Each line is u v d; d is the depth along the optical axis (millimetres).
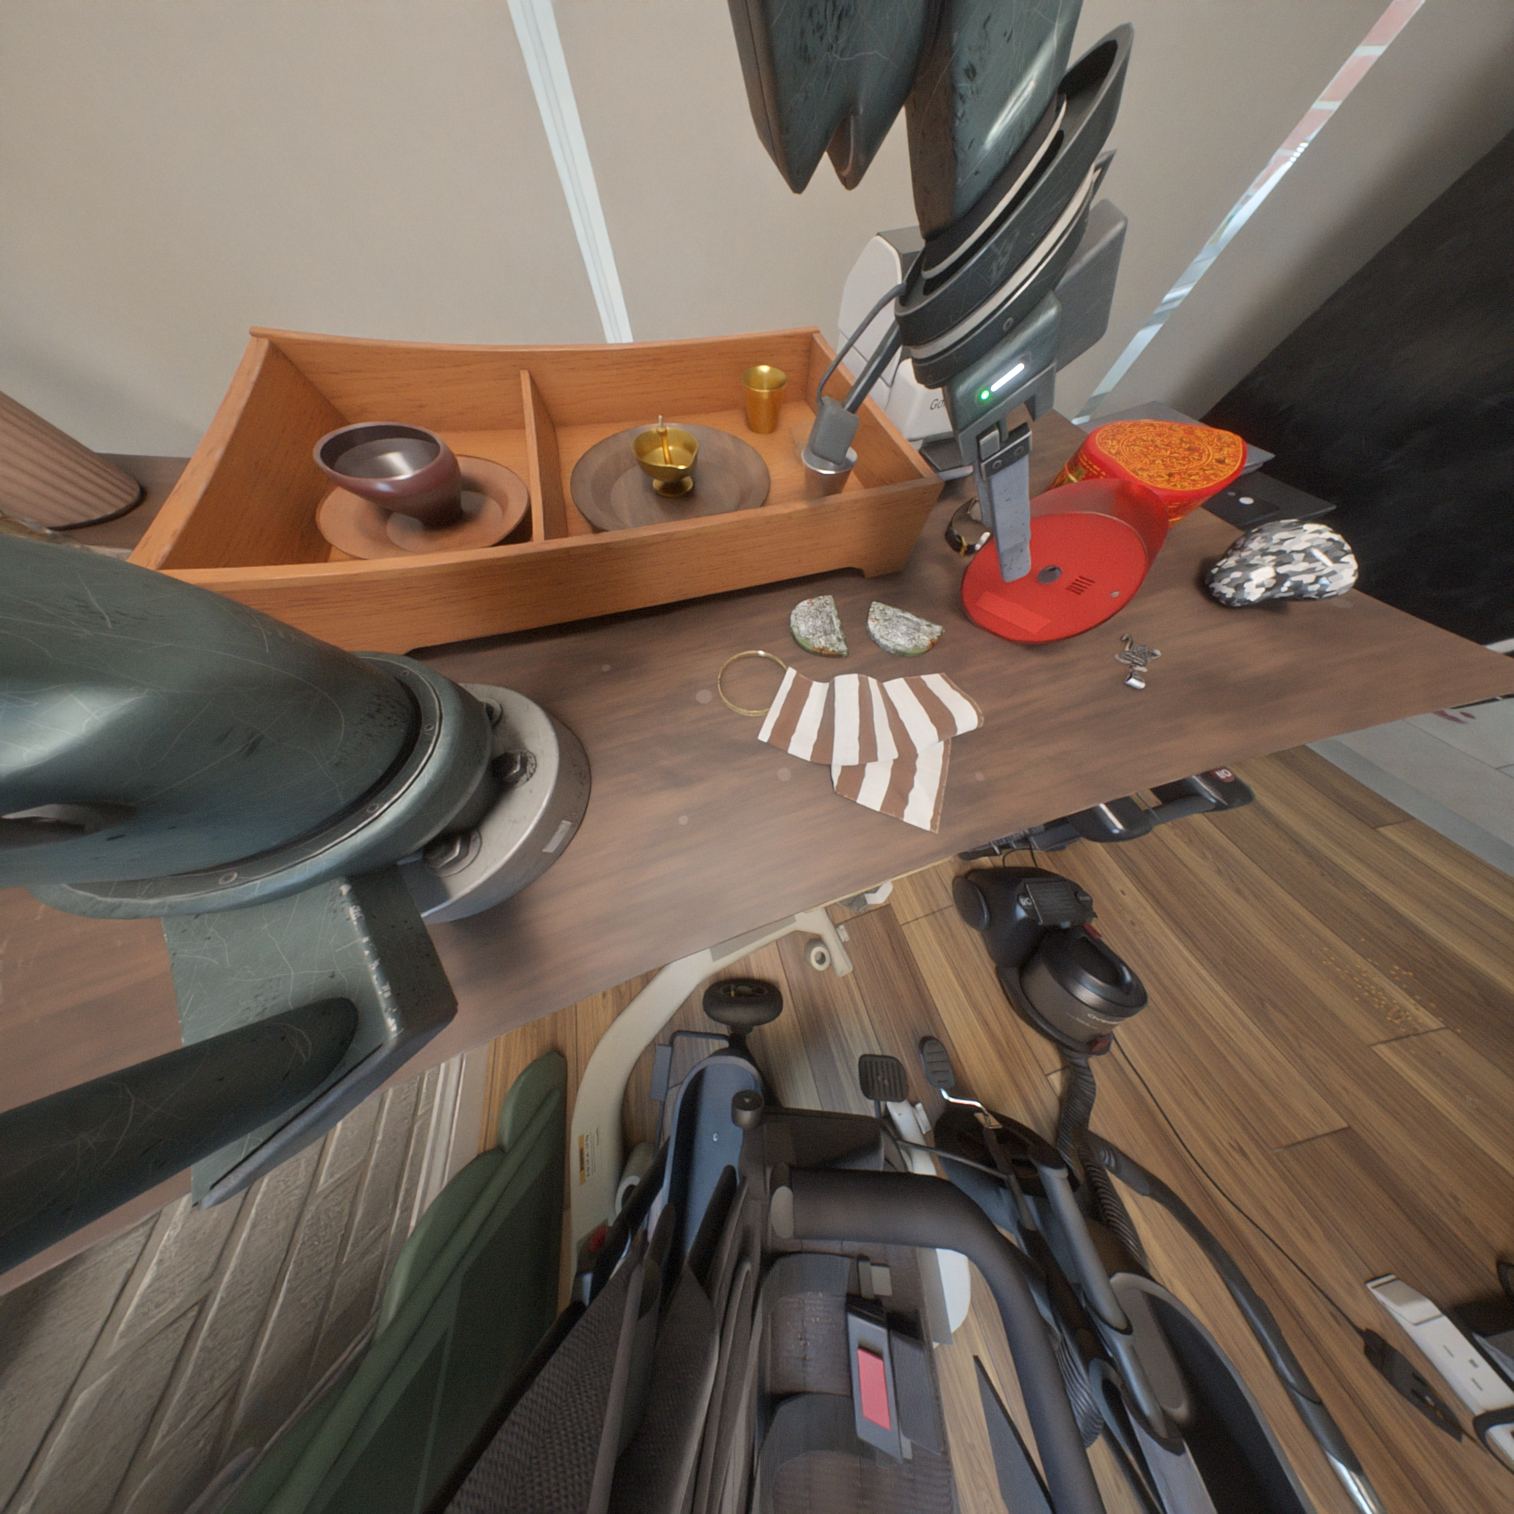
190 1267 532
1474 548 523
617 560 253
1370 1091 956
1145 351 759
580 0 355
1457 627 539
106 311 420
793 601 333
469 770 162
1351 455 565
